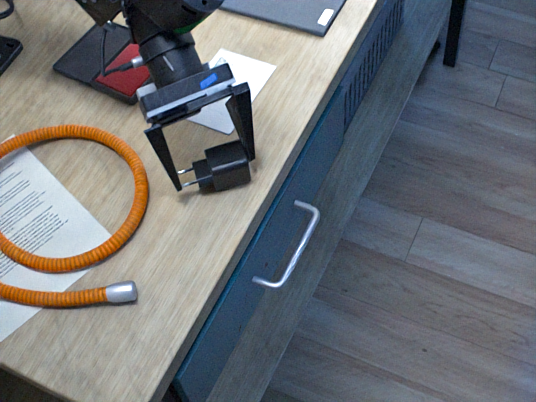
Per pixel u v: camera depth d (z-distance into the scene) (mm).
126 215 845
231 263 813
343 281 1782
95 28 1024
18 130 934
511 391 1594
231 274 826
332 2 1008
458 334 1681
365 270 1794
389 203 1897
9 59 998
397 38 1921
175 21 732
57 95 962
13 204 867
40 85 976
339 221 1619
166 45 765
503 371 1622
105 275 803
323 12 998
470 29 2228
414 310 1724
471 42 2197
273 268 960
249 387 1423
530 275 1749
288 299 1523
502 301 1717
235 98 778
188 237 822
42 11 1063
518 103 2050
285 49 974
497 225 1834
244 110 793
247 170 835
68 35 1027
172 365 747
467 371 1629
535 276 1746
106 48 1000
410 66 1861
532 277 1745
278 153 878
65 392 730
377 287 1766
